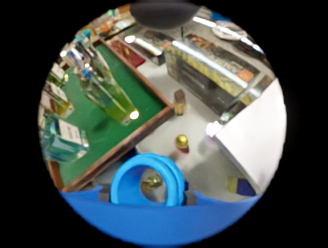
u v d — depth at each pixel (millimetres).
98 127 149
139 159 79
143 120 140
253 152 96
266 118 106
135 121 141
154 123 122
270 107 109
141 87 162
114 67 195
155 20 180
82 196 61
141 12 173
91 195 67
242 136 104
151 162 76
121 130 140
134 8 175
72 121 163
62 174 131
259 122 106
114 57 209
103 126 148
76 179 108
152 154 89
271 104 110
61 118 172
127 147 123
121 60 182
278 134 96
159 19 177
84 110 167
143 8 165
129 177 90
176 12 164
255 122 107
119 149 115
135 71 156
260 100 114
